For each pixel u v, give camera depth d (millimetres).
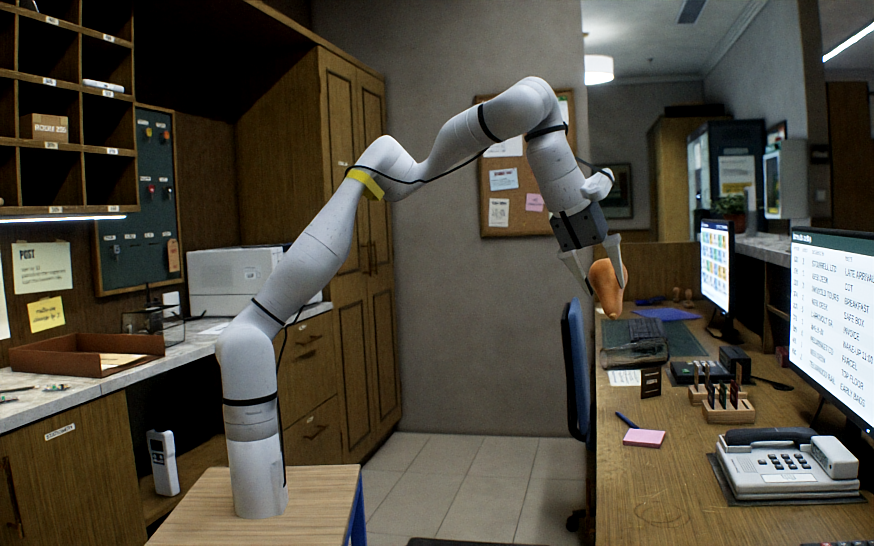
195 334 1961
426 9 3311
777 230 4539
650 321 2435
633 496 987
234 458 1012
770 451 1032
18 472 1102
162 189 2185
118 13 1683
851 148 3705
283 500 1051
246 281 2256
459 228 3390
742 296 2536
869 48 5773
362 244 3025
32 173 1558
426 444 3383
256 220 2705
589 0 4691
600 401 1520
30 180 1563
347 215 1073
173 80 2260
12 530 1070
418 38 3339
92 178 1760
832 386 1051
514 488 2756
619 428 1317
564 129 946
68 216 1474
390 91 3412
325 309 2575
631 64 6889
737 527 844
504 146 3265
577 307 2245
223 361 983
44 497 1161
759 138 4764
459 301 3432
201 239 2445
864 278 909
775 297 1833
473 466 3041
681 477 1040
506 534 2339
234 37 2363
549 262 3282
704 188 5161
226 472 1225
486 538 2317
